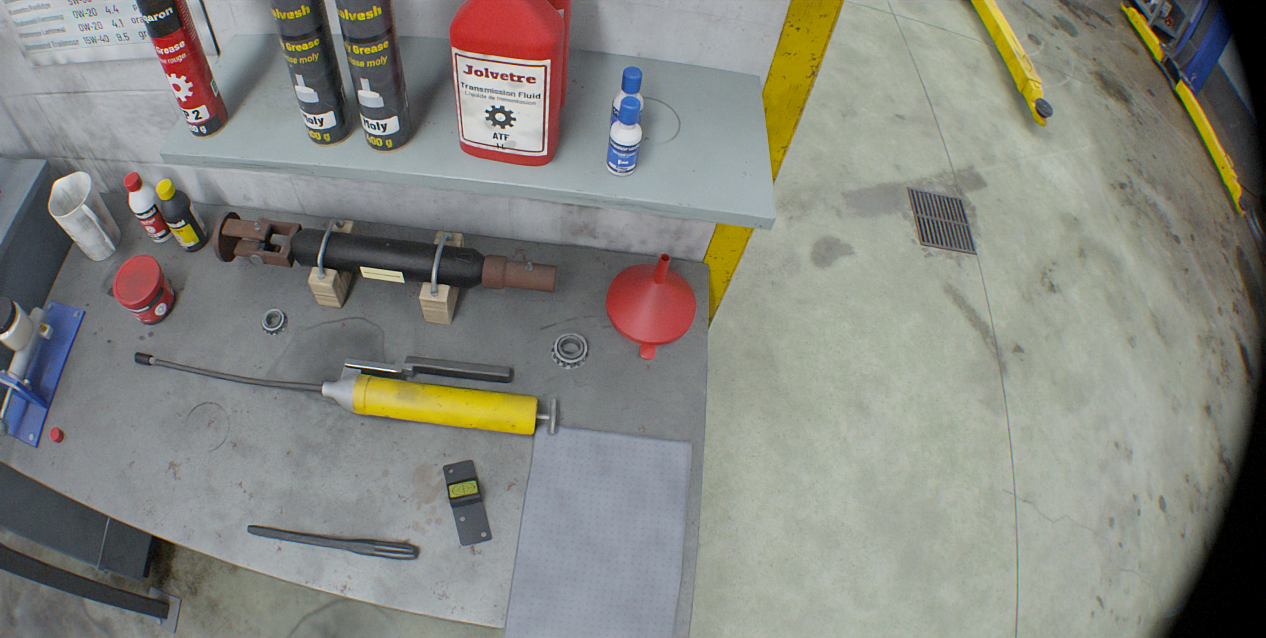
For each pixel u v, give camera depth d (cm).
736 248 112.8
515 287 104.9
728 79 81.1
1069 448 183.7
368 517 90.3
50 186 110.4
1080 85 314.4
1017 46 295.3
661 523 90.7
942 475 182.1
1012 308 218.1
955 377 201.9
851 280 223.4
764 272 224.2
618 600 84.3
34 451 89.4
